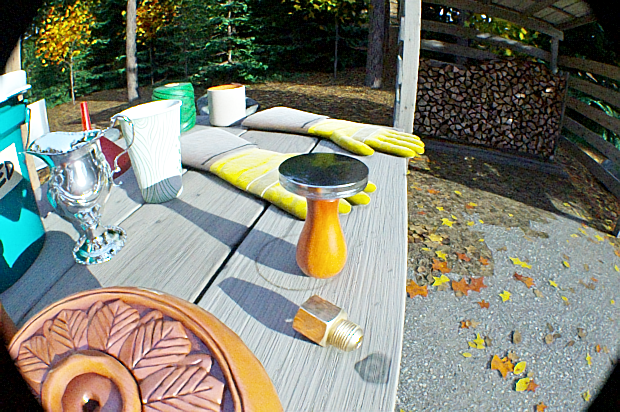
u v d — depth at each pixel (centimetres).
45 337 6.1
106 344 6.5
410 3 136.0
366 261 25.5
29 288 18.4
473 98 300.5
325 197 18.0
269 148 49.3
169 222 29.9
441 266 143.8
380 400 14.5
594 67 184.9
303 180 18.2
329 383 15.7
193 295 21.4
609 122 174.5
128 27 538.0
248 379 6.4
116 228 28.1
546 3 193.6
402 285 22.9
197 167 40.2
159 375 6.0
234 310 20.5
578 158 240.7
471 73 302.3
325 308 17.8
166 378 6.0
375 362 16.9
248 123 57.6
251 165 38.1
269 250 26.6
